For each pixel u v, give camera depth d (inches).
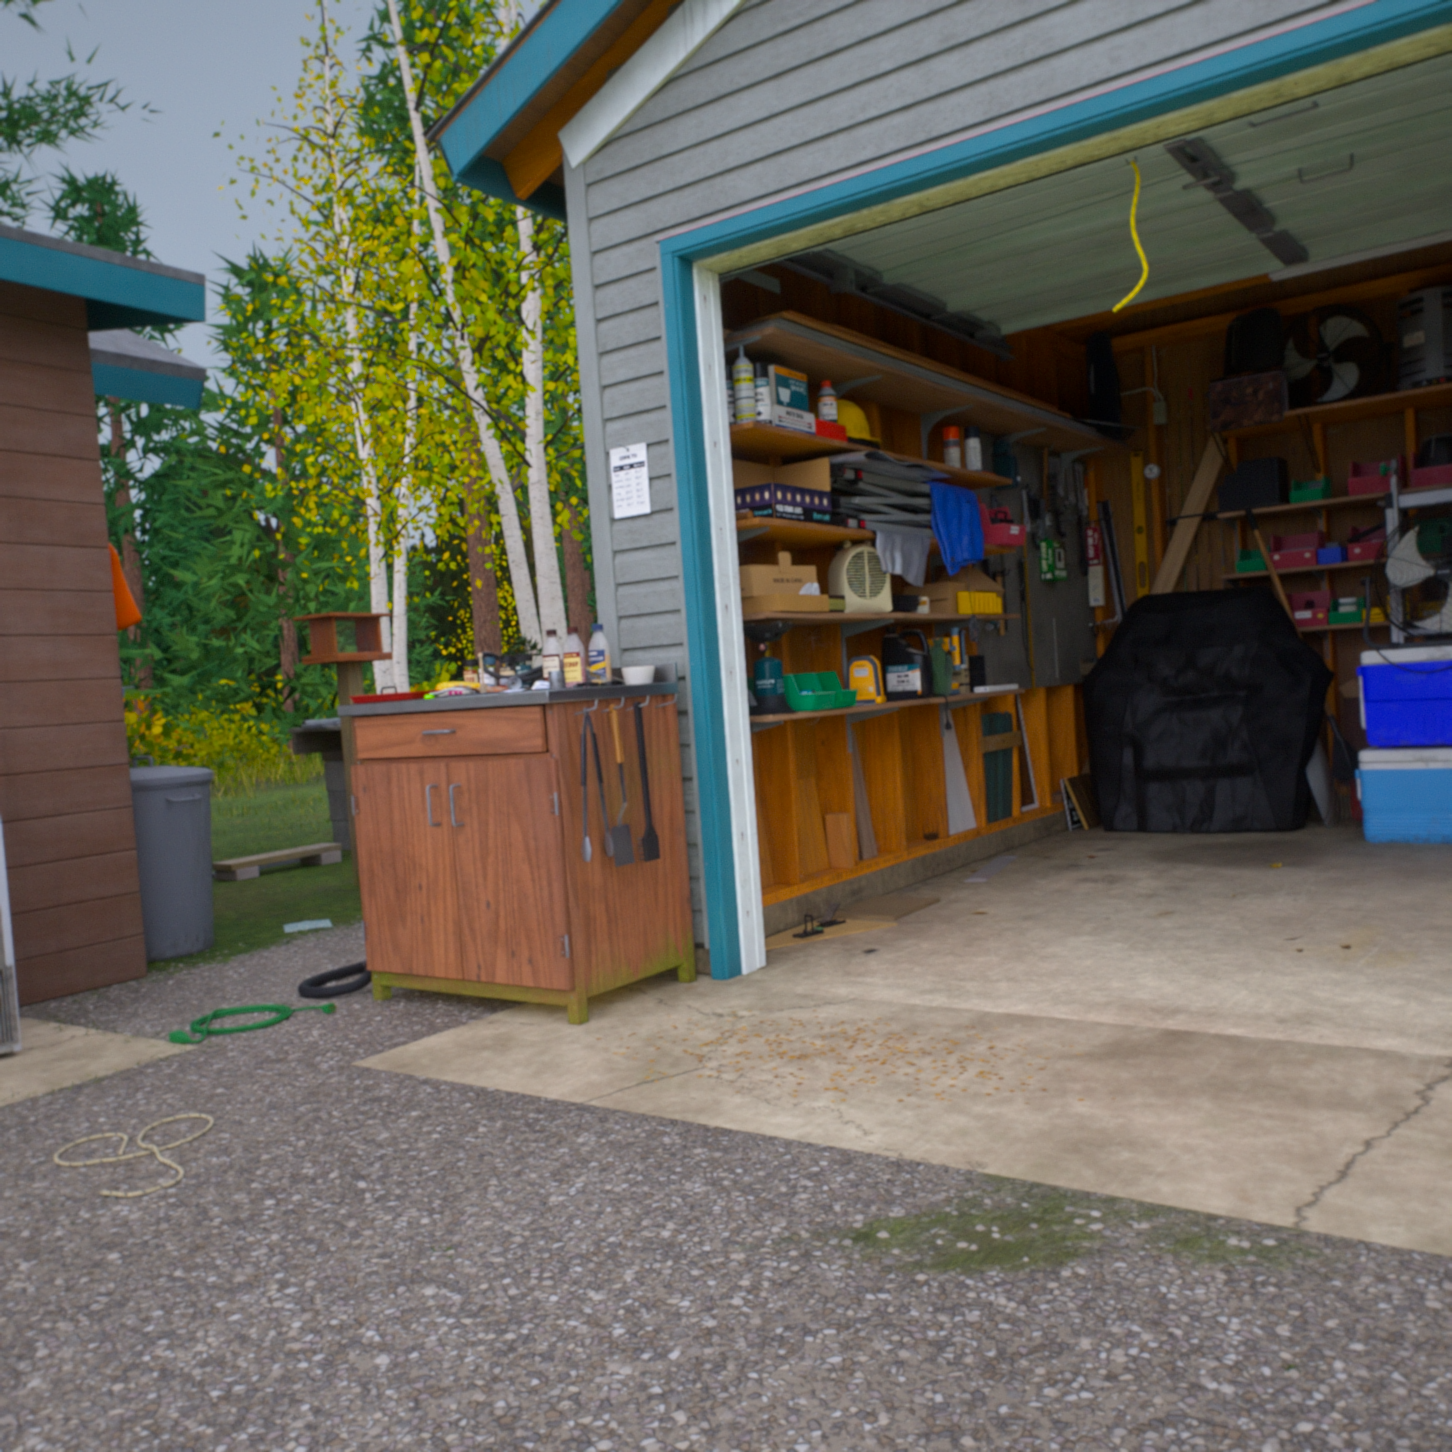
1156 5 118.37
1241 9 114.37
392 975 153.60
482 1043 132.61
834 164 138.08
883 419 221.28
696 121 147.73
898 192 134.98
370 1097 116.97
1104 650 287.11
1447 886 180.76
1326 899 177.17
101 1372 71.01
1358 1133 92.38
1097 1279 73.20
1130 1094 103.55
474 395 493.67
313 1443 62.51
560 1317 73.08
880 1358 66.34
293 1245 85.72
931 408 215.82
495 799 140.53
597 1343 69.88
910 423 221.31
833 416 179.06
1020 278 195.18
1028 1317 69.48
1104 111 120.44
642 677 150.04
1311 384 250.21
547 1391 65.48
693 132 148.07
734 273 155.93
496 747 139.86
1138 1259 75.29
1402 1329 66.06
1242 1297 70.20
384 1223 88.19
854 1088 109.66
